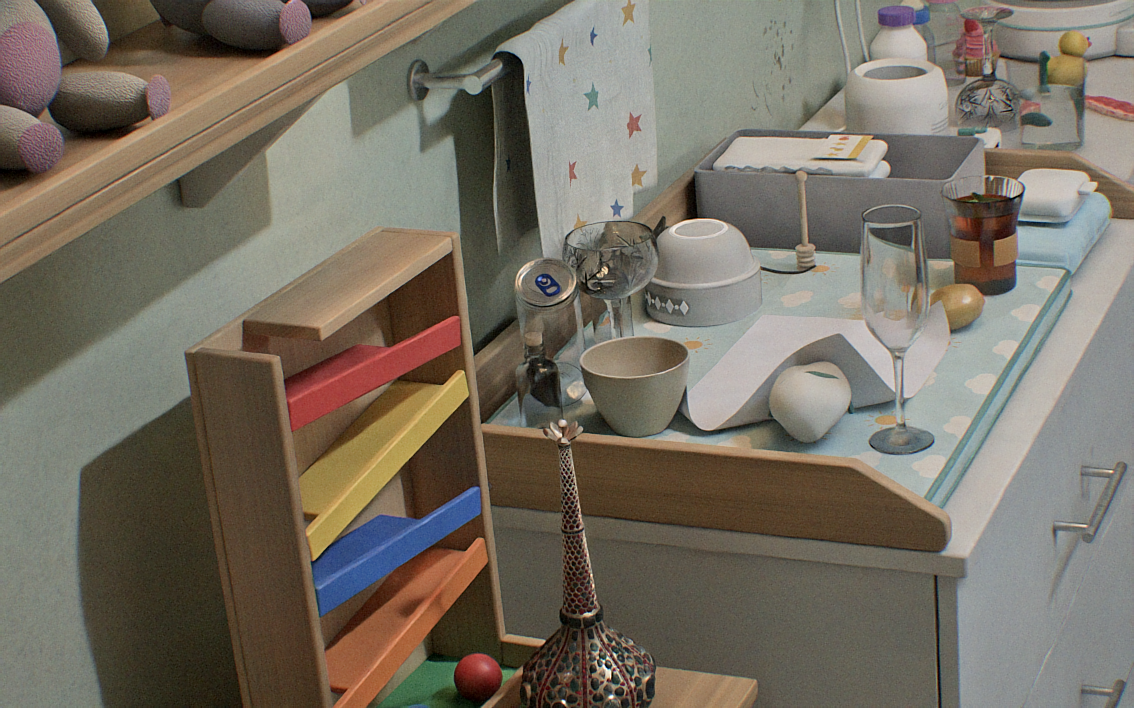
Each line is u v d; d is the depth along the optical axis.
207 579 1.899
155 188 1.429
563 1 2.452
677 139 2.773
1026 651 2.265
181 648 1.870
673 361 2.197
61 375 1.699
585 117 2.322
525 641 1.982
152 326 1.803
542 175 2.250
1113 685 2.715
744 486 2.027
